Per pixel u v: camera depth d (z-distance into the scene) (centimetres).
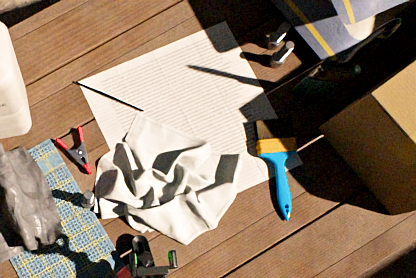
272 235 80.3
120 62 85.8
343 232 80.5
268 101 84.5
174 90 84.8
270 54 86.1
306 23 83.1
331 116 84.0
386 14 80.2
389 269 153.1
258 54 86.1
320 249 80.0
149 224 78.3
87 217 80.5
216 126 83.6
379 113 68.8
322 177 82.1
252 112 84.1
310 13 82.4
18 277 79.0
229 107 84.3
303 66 85.7
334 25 81.4
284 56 81.8
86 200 75.4
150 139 83.0
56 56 86.1
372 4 69.2
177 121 83.8
